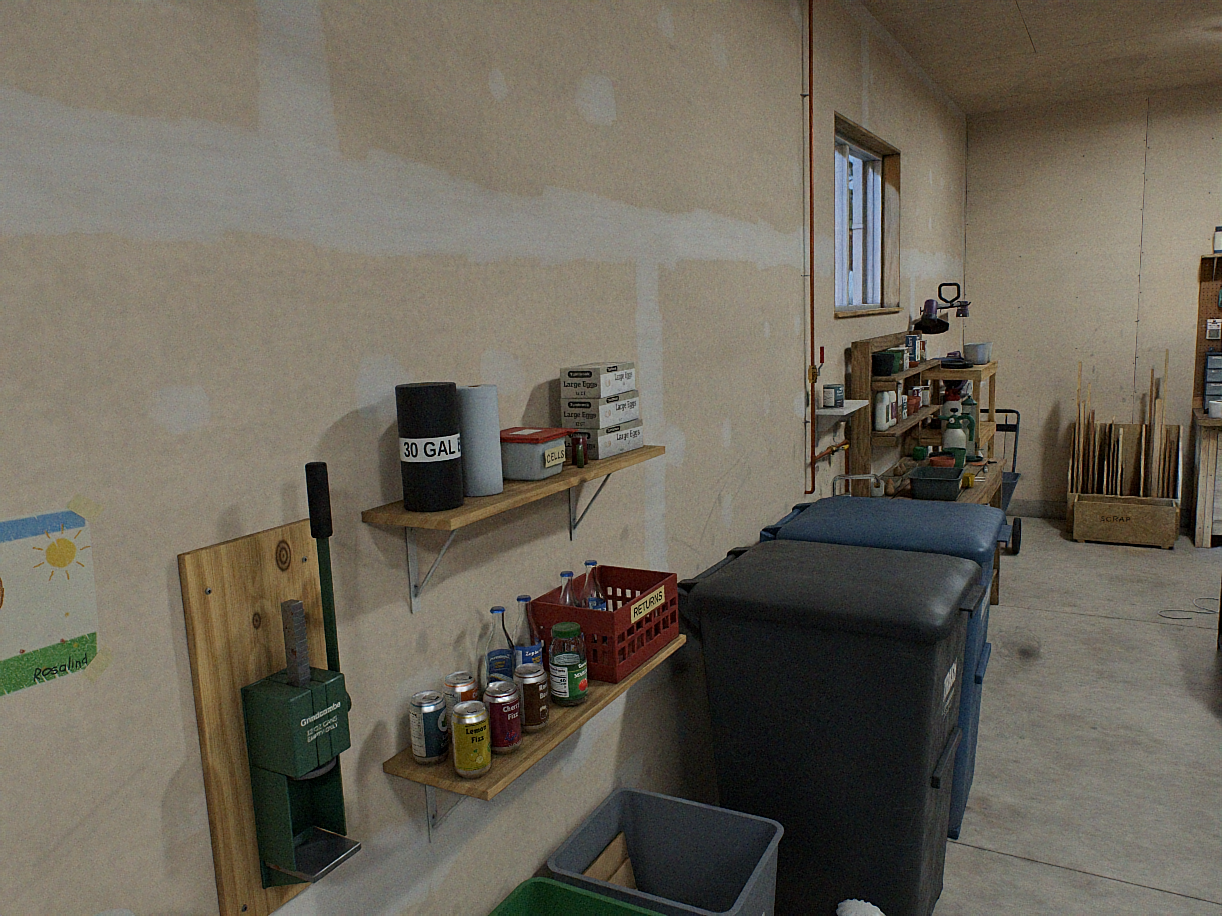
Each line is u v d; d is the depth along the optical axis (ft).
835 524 10.154
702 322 9.430
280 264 4.700
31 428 3.658
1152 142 21.796
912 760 7.568
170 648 4.241
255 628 4.577
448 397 5.138
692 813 7.611
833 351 13.739
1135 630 16.019
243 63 4.455
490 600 6.412
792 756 8.118
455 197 5.896
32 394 3.656
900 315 17.736
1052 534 22.539
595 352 7.543
